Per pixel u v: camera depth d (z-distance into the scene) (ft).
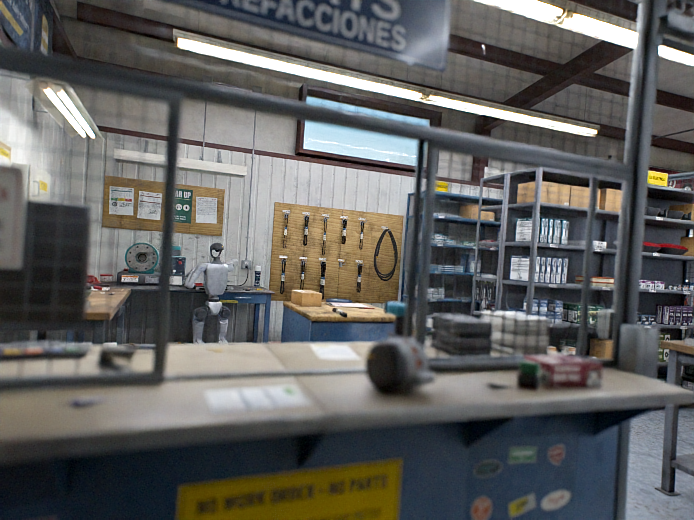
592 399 4.163
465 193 20.273
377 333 9.994
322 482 4.017
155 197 15.598
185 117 16.451
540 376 4.437
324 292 17.932
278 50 16.630
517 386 4.313
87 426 2.772
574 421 5.089
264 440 3.815
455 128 20.635
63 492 3.215
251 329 16.992
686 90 19.259
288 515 3.913
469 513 4.606
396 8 4.255
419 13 4.345
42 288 3.790
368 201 18.558
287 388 3.729
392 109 19.239
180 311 16.058
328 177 17.892
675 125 22.544
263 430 3.063
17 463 3.193
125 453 3.434
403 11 4.283
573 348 13.176
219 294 13.875
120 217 15.236
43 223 3.776
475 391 4.042
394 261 19.023
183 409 3.135
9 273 3.673
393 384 3.646
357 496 4.146
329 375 4.226
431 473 4.430
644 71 5.474
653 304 15.961
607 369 5.364
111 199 15.121
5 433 2.625
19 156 9.752
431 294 18.167
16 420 2.810
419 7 4.343
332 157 17.957
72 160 14.724
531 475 4.886
